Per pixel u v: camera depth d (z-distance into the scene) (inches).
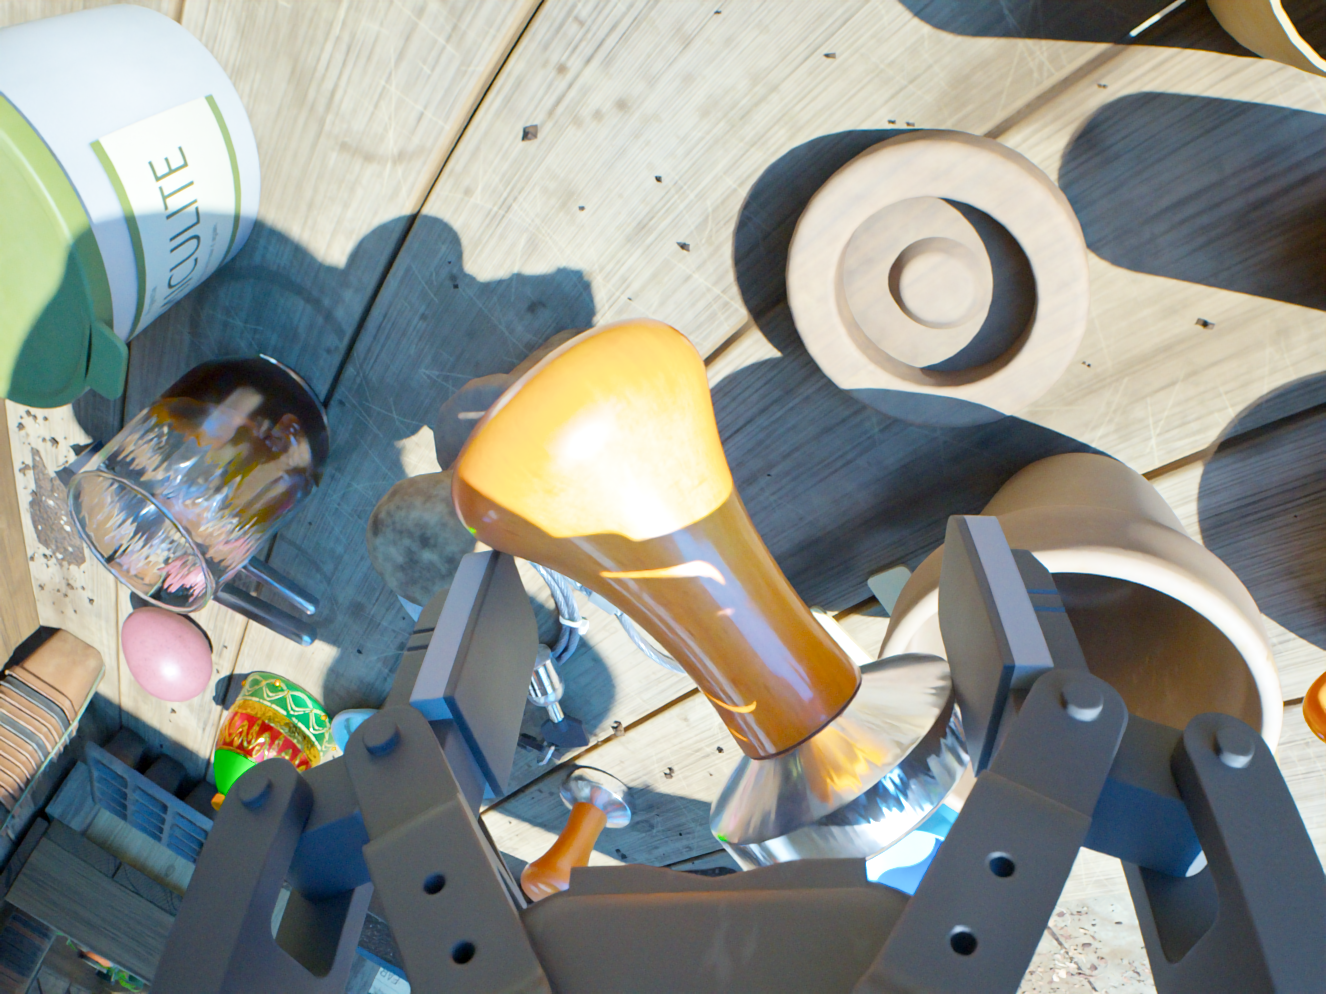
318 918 4.14
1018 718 3.14
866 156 5.08
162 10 4.74
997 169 4.74
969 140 4.78
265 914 3.40
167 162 5.52
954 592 4.16
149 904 39.54
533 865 18.04
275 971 3.48
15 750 19.68
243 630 18.45
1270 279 5.02
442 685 3.79
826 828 4.42
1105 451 7.72
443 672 3.84
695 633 4.30
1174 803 3.09
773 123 5.56
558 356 3.19
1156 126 4.28
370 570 14.65
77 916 36.80
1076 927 71.02
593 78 5.45
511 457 3.37
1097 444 7.68
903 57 4.56
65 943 58.95
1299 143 3.79
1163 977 3.36
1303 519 7.11
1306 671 8.92
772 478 10.05
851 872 2.99
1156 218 5.06
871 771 4.27
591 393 3.19
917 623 7.00
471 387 7.42
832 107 5.23
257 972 3.35
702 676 4.58
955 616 4.21
